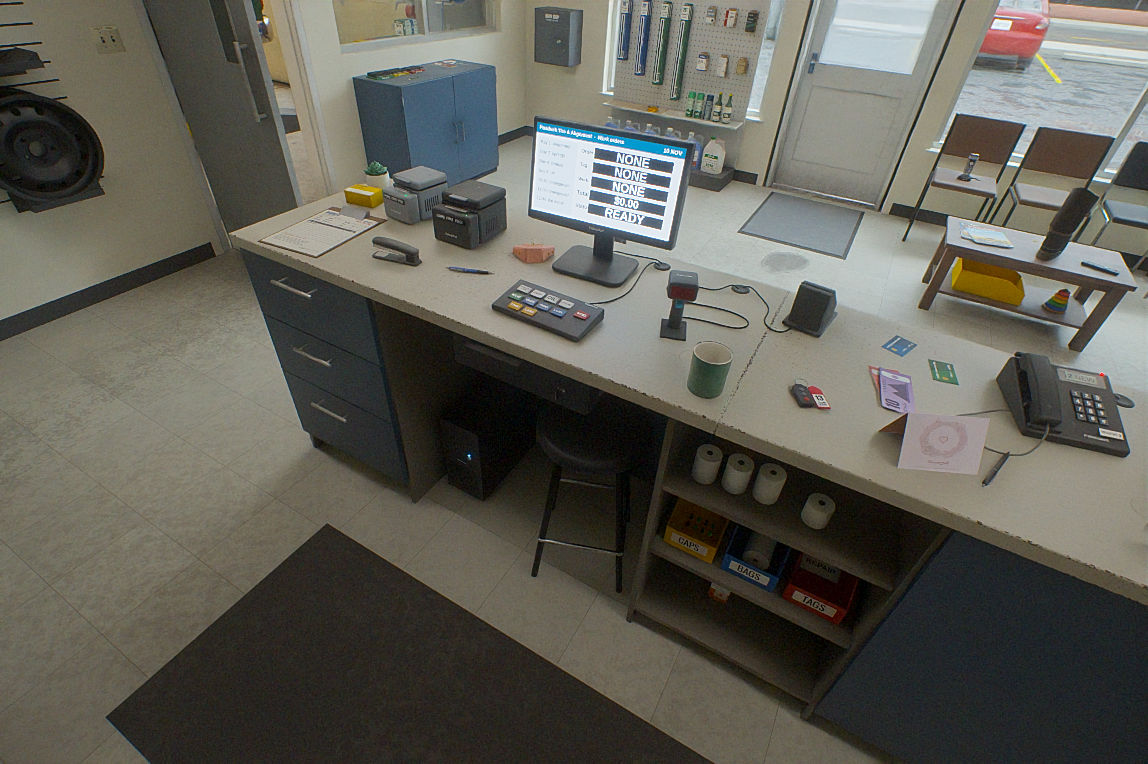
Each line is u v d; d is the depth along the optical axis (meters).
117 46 2.752
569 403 1.330
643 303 1.475
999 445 1.105
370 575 1.839
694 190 4.926
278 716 1.496
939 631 1.131
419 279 1.520
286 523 1.996
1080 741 1.097
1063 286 3.787
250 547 1.912
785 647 1.616
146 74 2.901
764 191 4.993
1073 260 3.069
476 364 1.431
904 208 4.616
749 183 5.137
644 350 1.305
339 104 3.949
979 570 1.010
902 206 4.615
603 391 1.368
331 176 4.099
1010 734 1.180
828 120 4.698
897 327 1.441
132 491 2.073
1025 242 3.237
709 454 1.355
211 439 2.300
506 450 2.122
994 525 0.946
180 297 3.147
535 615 1.769
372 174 1.950
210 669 1.583
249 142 2.933
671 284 1.231
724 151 4.860
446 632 1.700
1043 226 4.217
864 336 1.399
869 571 1.196
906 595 1.125
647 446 1.544
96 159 2.677
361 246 1.661
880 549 1.242
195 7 2.610
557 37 5.081
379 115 4.013
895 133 4.498
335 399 1.933
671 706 1.576
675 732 1.524
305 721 1.490
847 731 1.545
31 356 2.670
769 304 1.503
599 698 1.579
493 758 1.444
